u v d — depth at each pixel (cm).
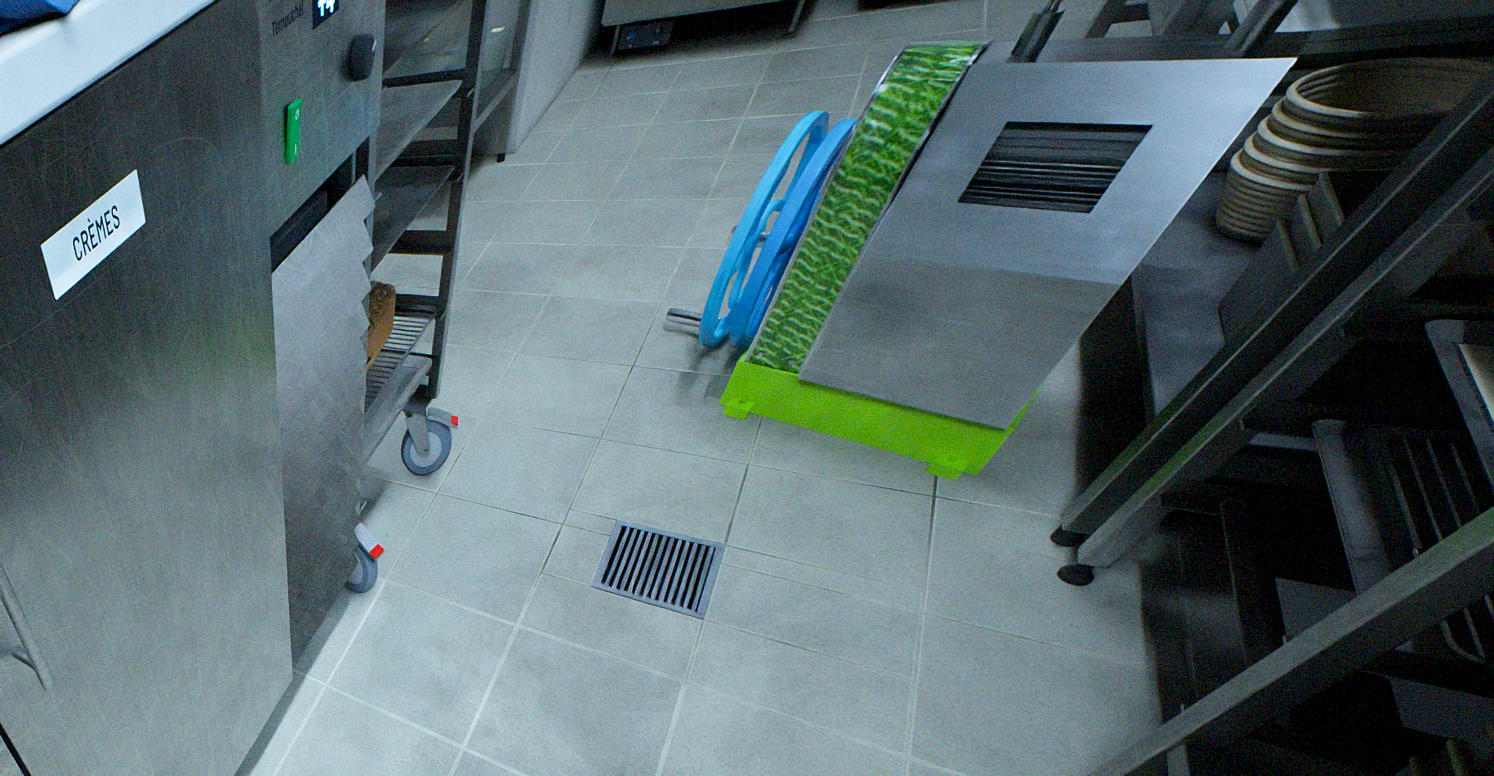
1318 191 87.3
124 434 55.4
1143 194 88.5
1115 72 88.2
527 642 116.6
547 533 130.0
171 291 54.5
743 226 124.6
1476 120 64.6
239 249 60.2
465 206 223.1
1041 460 111.2
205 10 47.9
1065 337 97.3
